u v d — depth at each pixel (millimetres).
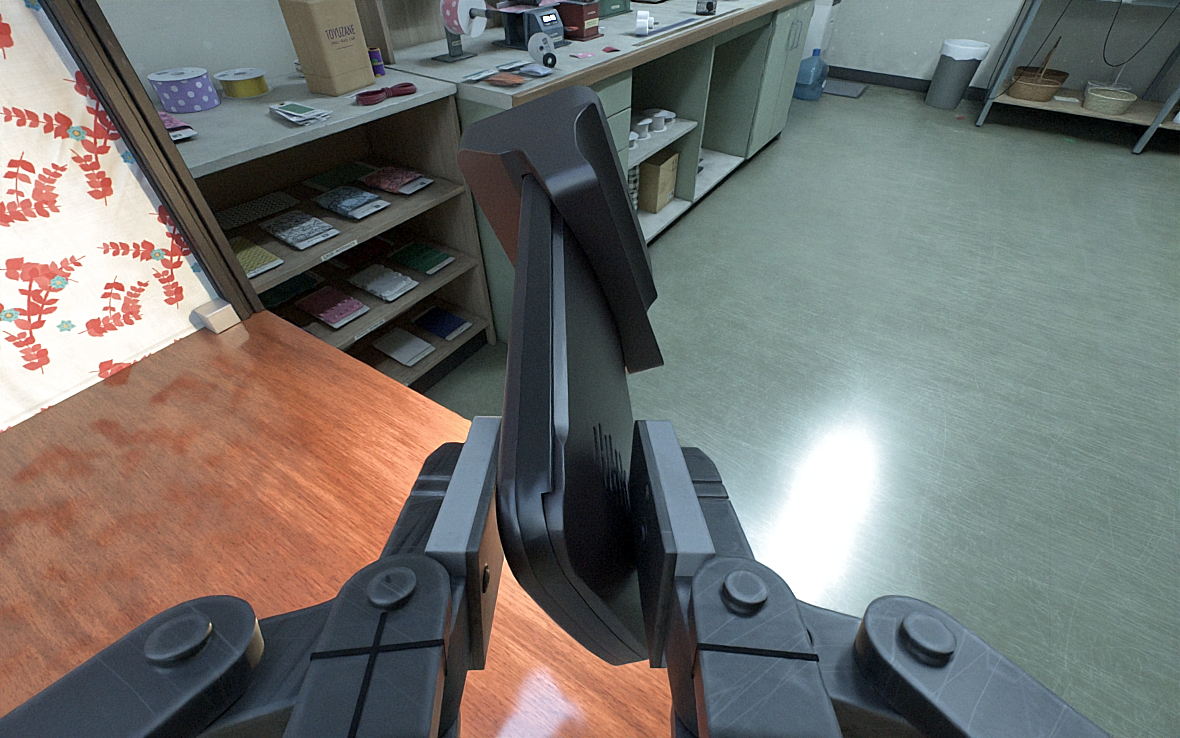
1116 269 2389
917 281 2292
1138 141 3451
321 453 644
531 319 103
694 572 67
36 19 563
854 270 2352
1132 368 1886
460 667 63
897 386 1800
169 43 1161
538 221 131
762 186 3013
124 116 623
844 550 1347
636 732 435
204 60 1225
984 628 1208
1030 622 1219
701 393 1762
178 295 778
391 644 51
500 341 1949
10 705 443
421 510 76
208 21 1204
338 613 54
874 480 1509
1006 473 1534
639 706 449
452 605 61
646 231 2392
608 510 87
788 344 1959
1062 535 1387
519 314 105
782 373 1841
